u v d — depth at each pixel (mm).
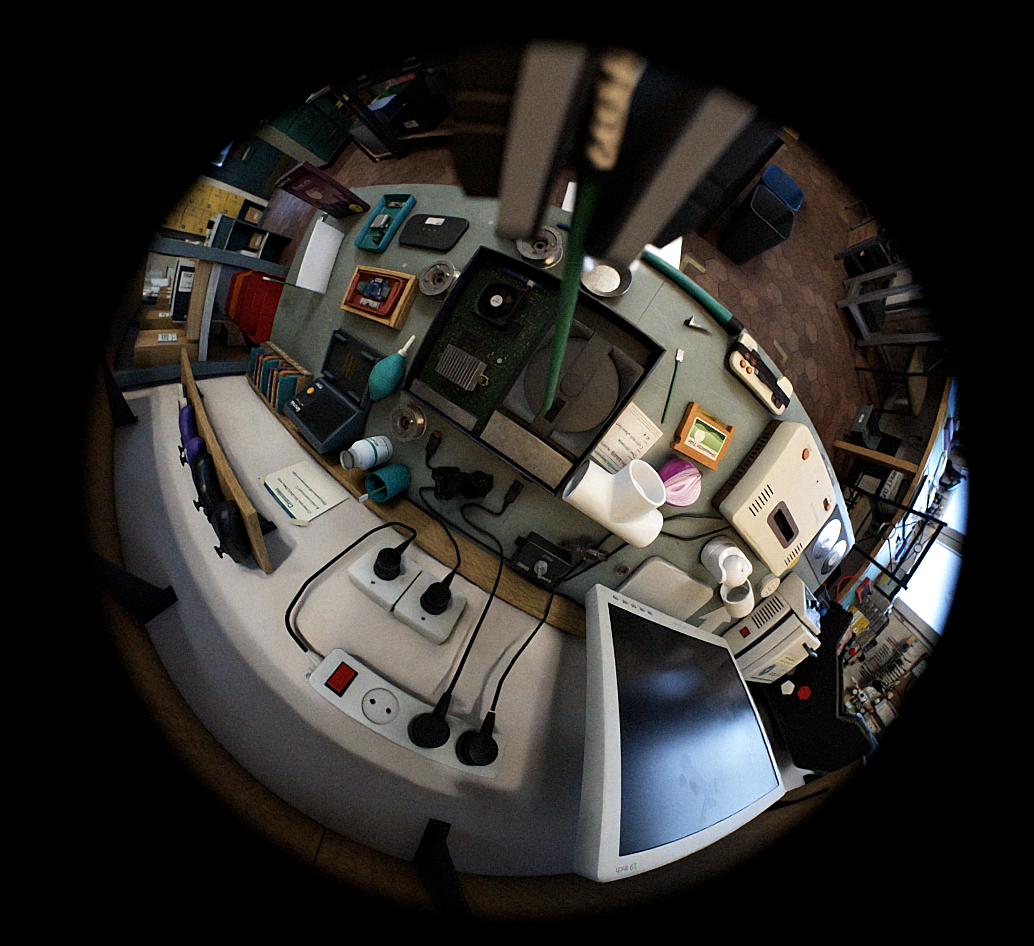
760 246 391
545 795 121
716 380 249
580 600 430
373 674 158
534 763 161
